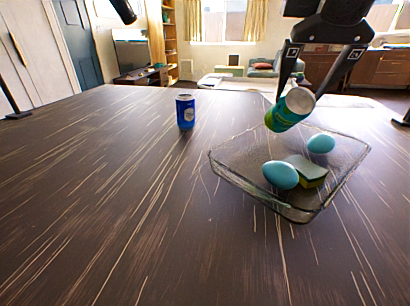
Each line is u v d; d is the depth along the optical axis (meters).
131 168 0.512
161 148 0.600
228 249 0.320
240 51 4.777
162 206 0.400
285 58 0.314
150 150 0.590
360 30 0.268
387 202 0.409
